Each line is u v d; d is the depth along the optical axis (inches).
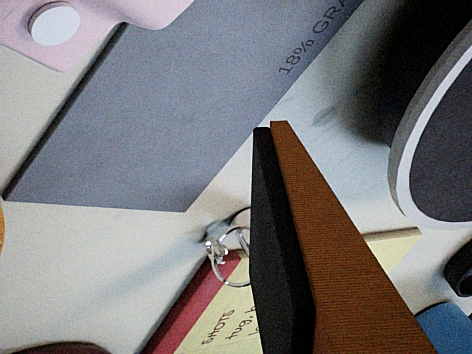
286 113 15.41
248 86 14.14
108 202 14.69
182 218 16.35
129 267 16.75
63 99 12.58
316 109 15.75
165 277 17.66
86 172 13.83
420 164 15.21
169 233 16.52
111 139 13.53
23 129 12.65
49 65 8.71
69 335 17.59
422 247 22.64
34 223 14.39
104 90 12.65
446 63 13.44
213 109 14.15
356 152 17.53
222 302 19.08
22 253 14.84
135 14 8.12
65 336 17.54
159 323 19.00
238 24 12.94
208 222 16.88
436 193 16.37
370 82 15.92
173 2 8.19
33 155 13.03
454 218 17.61
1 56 11.47
